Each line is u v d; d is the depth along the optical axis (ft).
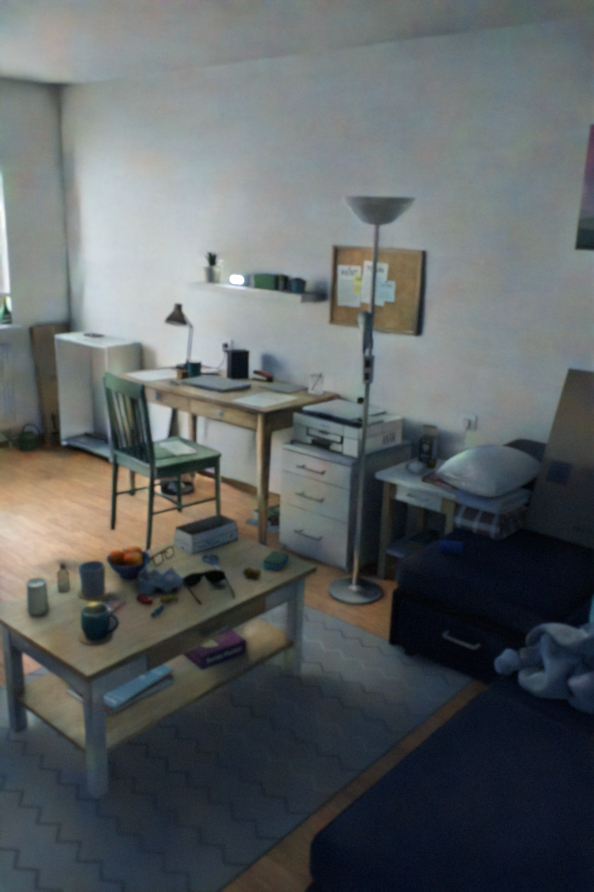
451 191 12.102
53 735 8.627
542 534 10.865
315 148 13.613
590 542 10.291
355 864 5.311
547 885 5.127
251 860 7.049
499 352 12.099
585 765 6.295
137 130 16.500
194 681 8.865
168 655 8.094
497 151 11.502
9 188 17.575
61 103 18.004
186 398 14.232
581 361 11.292
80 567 8.551
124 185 17.117
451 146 11.958
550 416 11.760
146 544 13.296
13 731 8.671
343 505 12.453
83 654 7.515
